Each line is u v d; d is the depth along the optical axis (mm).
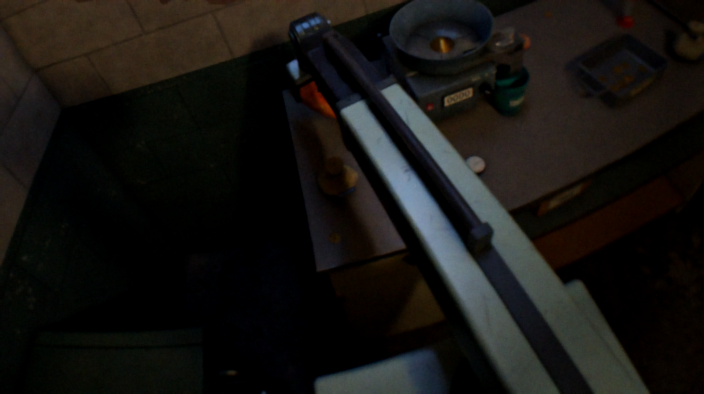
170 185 1491
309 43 689
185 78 1220
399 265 776
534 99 793
